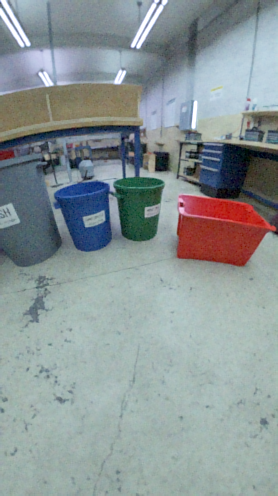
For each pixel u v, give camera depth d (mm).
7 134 730
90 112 943
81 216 805
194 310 636
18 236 709
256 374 372
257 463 152
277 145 869
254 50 891
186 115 2502
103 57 2520
